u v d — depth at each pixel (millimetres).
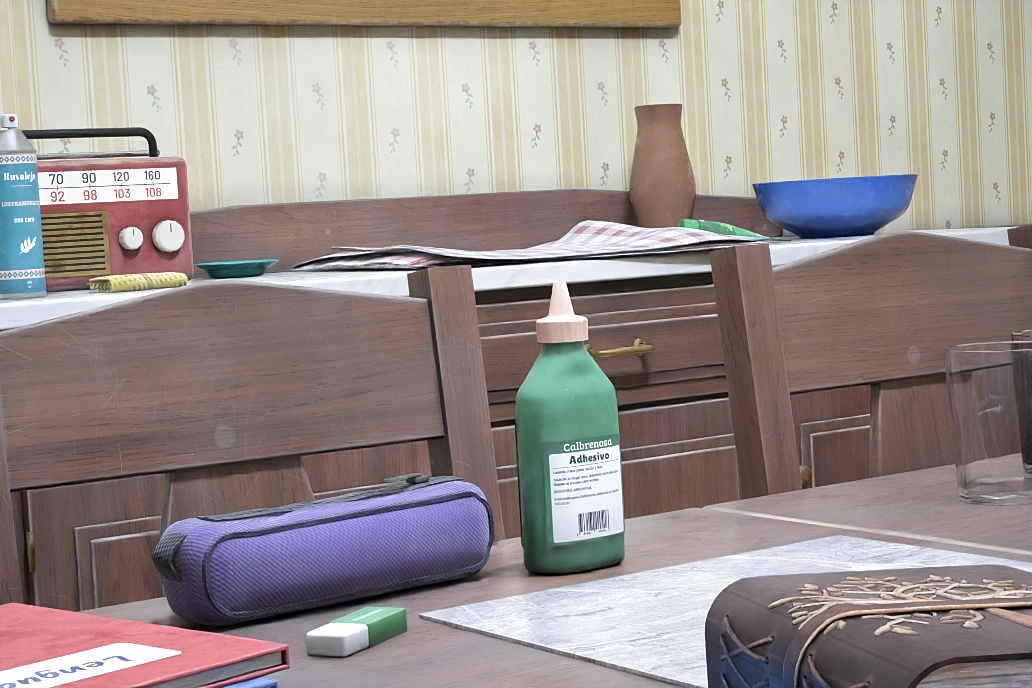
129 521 2245
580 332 1121
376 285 2408
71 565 2210
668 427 2687
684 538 1217
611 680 862
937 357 1591
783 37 3467
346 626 952
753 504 1338
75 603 2214
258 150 2896
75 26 2734
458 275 1351
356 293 1315
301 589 1036
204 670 835
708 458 2718
